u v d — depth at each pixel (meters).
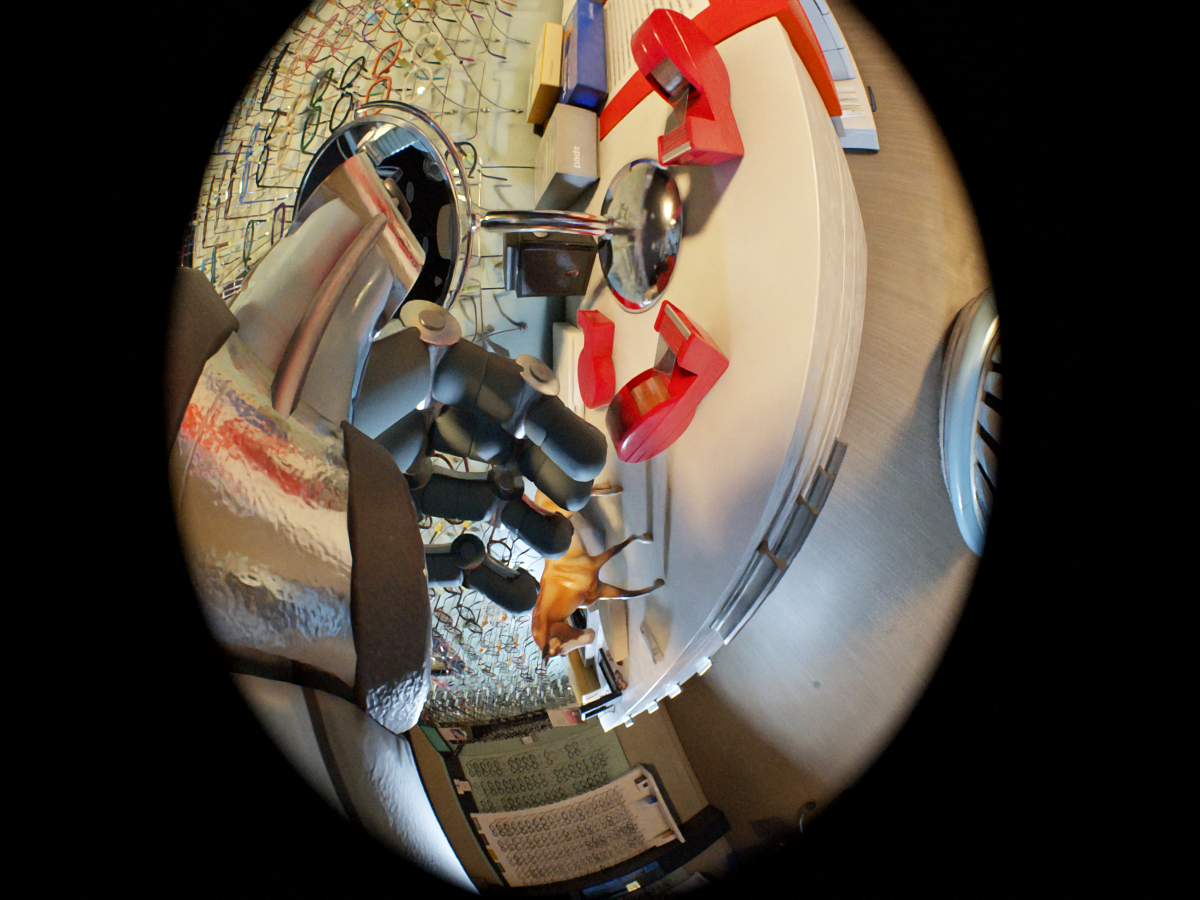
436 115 0.247
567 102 0.216
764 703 0.497
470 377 0.054
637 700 0.300
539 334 0.460
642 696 0.281
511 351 0.448
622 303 0.243
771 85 0.053
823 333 0.098
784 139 0.065
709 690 0.887
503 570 0.072
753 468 0.128
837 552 0.410
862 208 0.247
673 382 0.151
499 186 0.346
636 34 0.064
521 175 0.353
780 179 0.078
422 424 0.059
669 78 0.077
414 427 0.056
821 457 0.222
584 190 0.297
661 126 0.149
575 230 0.193
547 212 0.178
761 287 0.110
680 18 0.050
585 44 0.158
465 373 0.054
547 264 0.293
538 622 0.168
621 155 0.213
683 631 0.193
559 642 0.148
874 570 0.250
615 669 0.401
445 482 0.070
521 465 0.081
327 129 0.135
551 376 0.074
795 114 0.051
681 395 0.145
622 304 0.245
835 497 0.452
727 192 0.115
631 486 0.287
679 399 0.146
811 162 0.056
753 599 0.154
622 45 0.147
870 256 0.272
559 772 0.786
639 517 0.274
